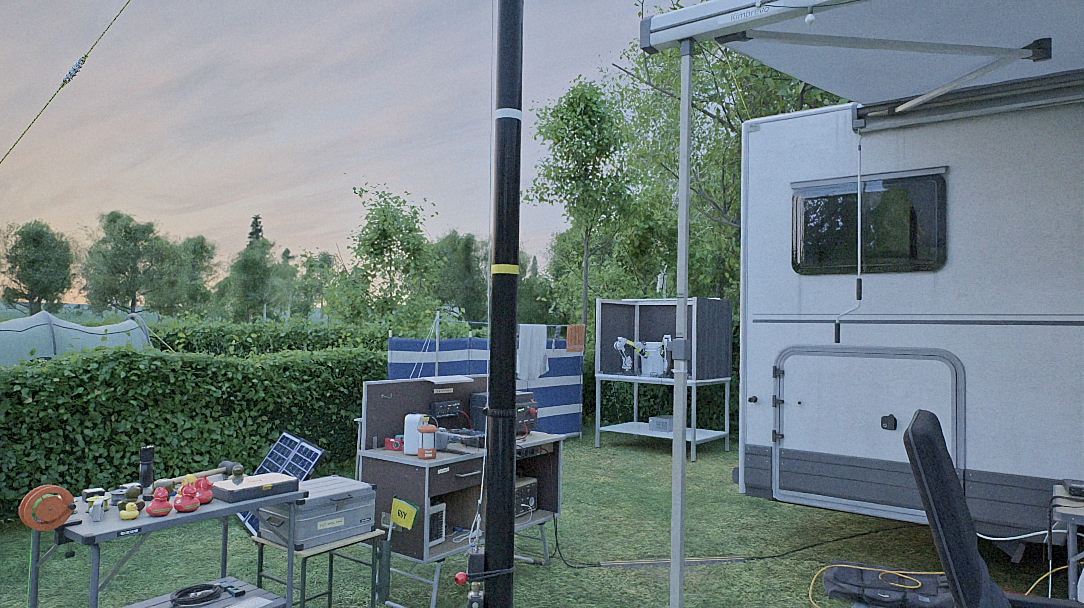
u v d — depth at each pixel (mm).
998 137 3481
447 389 3906
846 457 3812
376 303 17595
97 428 4598
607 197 9723
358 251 17951
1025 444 3367
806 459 3934
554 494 4020
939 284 3606
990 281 3476
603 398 9286
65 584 3577
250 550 4150
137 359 4809
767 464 4069
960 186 3569
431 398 3806
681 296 1759
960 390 3528
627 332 8578
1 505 4185
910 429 1525
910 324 3677
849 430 3823
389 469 3305
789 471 3987
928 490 1478
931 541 4553
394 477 3282
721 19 1708
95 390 4510
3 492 4190
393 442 3441
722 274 43102
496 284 1551
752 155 4214
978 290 3505
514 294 1555
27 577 3678
